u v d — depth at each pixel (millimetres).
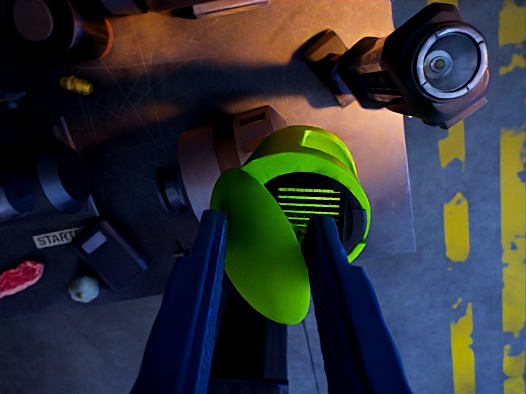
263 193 165
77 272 633
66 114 545
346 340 109
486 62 177
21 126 548
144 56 513
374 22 483
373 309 120
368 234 580
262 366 787
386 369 100
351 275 135
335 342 115
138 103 535
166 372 95
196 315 113
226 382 751
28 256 628
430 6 182
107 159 564
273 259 163
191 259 138
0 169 448
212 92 524
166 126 543
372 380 96
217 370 776
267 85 517
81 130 552
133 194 581
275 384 739
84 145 559
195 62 512
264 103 525
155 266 620
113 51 513
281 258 161
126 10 420
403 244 582
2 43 518
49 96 538
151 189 576
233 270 194
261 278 173
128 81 525
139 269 595
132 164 565
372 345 107
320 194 208
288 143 210
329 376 119
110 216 595
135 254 591
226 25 495
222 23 494
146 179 571
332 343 118
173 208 467
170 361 98
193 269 132
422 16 182
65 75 527
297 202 212
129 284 634
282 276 164
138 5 418
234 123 419
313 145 242
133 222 596
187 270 132
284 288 167
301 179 201
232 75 515
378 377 97
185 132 442
